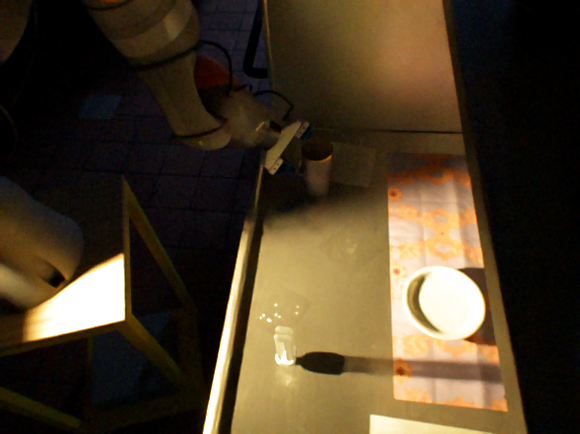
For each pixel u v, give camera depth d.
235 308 0.862
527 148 0.410
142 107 2.530
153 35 0.630
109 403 1.420
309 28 0.919
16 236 0.782
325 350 0.824
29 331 0.837
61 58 2.832
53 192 1.027
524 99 0.446
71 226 0.929
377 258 0.927
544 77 0.463
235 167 2.240
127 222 1.006
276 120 1.145
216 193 2.151
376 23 0.894
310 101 1.079
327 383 0.791
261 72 1.071
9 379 1.698
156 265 1.943
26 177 2.274
